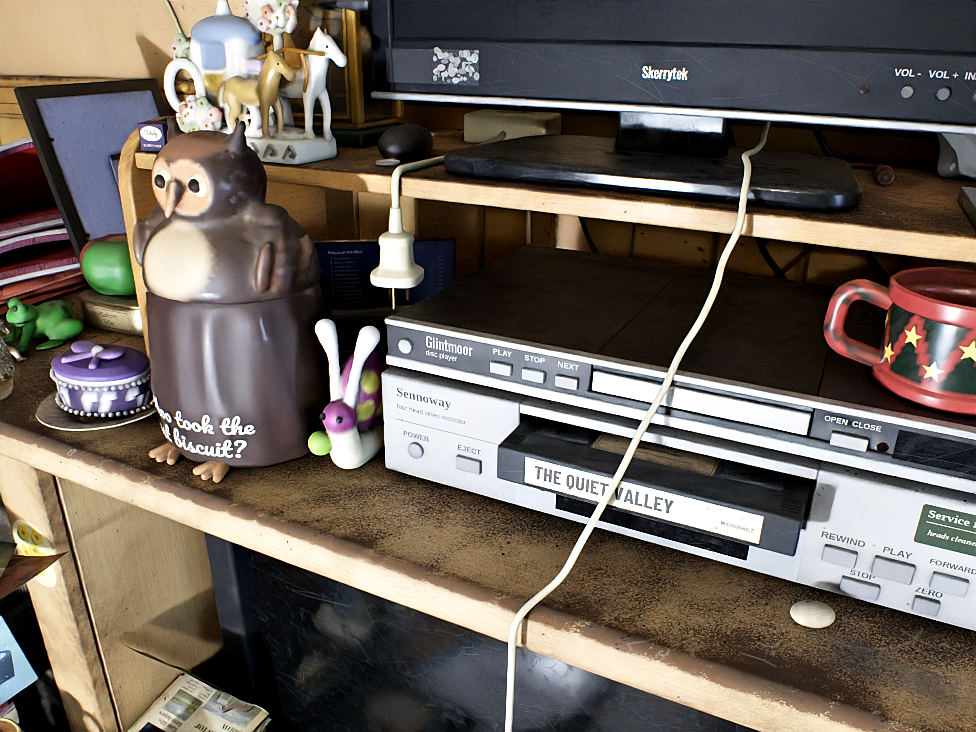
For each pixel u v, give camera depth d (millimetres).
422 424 570
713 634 445
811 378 472
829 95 532
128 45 1165
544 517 554
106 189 992
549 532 537
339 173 629
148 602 887
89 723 872
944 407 426
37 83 1254
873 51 511
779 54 537
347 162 669
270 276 547
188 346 566
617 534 536
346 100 747
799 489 451
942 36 493
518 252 738
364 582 521
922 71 502
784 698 407
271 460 604
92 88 985
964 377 418
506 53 624
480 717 751
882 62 511
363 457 602
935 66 498
